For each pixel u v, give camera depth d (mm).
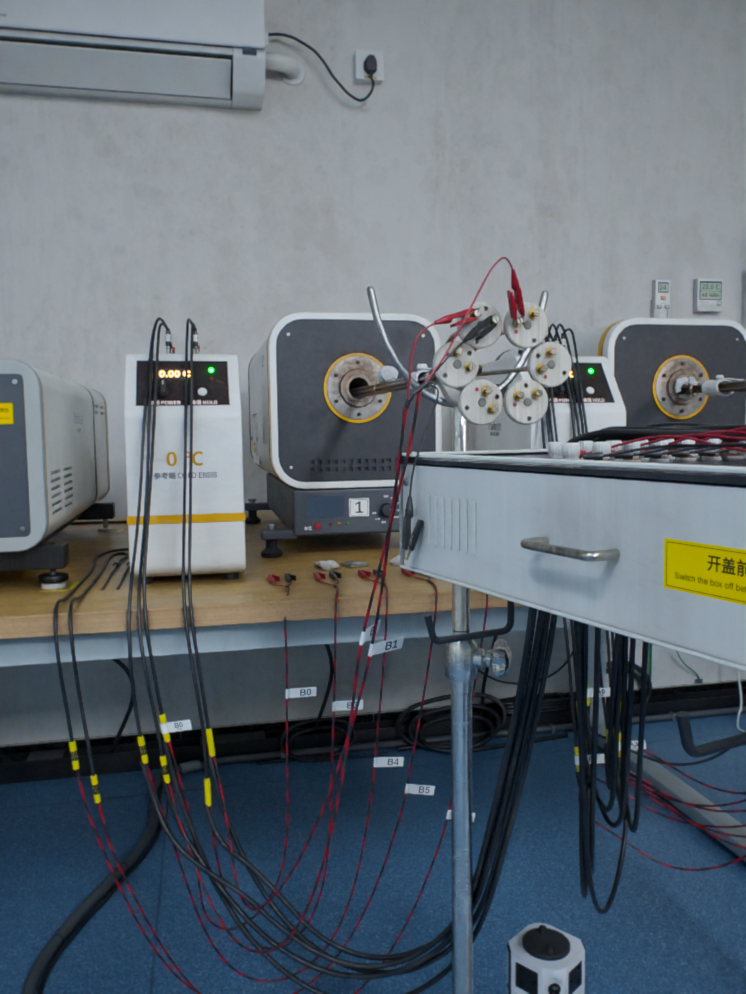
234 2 2200
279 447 1513
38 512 1196
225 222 2443
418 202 2563
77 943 1620
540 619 913
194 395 1280
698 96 2737
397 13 2502
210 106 2401
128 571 1409
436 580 1289
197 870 1092
